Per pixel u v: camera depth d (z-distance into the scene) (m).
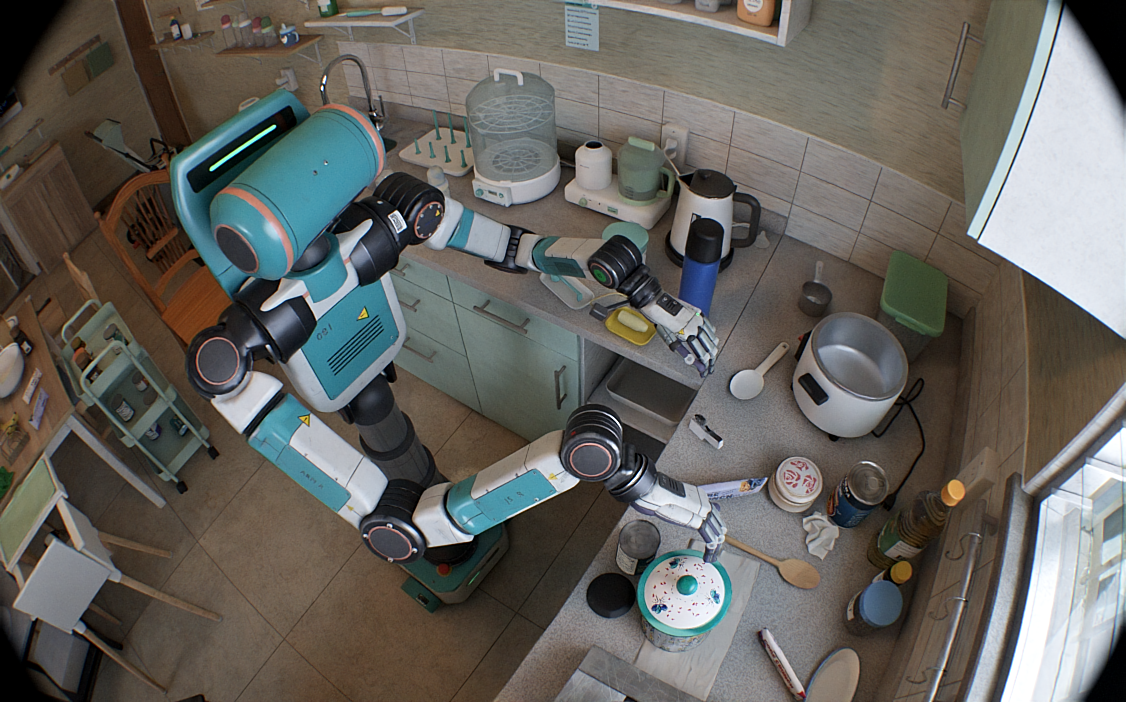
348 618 1.674
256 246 0.534
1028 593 0.495
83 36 2.528
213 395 0.637
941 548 0.824
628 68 1.348
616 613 0.867
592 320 1.271
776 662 0.774
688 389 1.625
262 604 1.684
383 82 1.882
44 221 2.833
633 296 0.929
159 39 2.575
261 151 0.654
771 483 0.969
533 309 1.311
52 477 1.154
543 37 1.405
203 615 1.545
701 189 1.212
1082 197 0.365
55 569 0.946
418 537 0.721
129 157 2.461
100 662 1.336
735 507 0.981
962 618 0.609
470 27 1.499
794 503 0.929
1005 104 0.414
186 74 2.700
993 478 0.726
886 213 1.206
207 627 1.604
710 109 1.307
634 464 0.660
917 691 0.611
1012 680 0.427
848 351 1.114
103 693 1.337
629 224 1.286
